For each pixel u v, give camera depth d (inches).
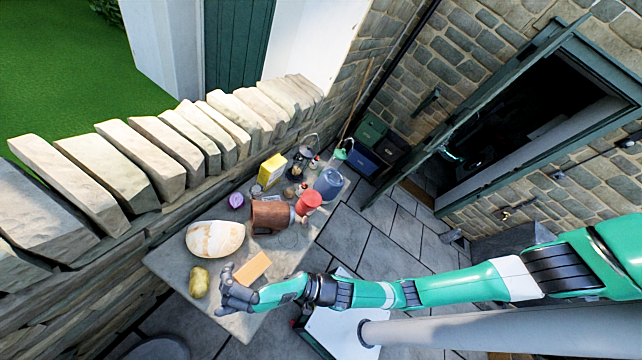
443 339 31.07
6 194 15.44
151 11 59.38
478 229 109.67
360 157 100.30
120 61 77.28
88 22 81.80
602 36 57.37
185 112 27.83
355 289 19.68
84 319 25.94
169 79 73.54
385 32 55.06
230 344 45.68
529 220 95.01
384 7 41.57
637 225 15.34
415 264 86.32
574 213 85.09
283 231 35.26
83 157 18.86
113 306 29.34
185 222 30.31
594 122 69.34
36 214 15.44
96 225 20.08
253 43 61.10
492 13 64.62
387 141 89.00
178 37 63.64
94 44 76.51
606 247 15.82
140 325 41.36
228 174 32.51
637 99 59.42
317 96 46.81
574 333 19.92
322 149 103.75
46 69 62.36
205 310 24.56
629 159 69.13
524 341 23.08
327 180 37.29
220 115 30.37
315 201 36.36
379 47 62.38
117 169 19.57
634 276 14.12
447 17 69.65
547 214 90.16
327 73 46.18
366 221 88.44
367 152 109.38
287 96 40.19
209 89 81.26
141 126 23.26
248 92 35.90
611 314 18.45
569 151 72.79
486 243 105.31
